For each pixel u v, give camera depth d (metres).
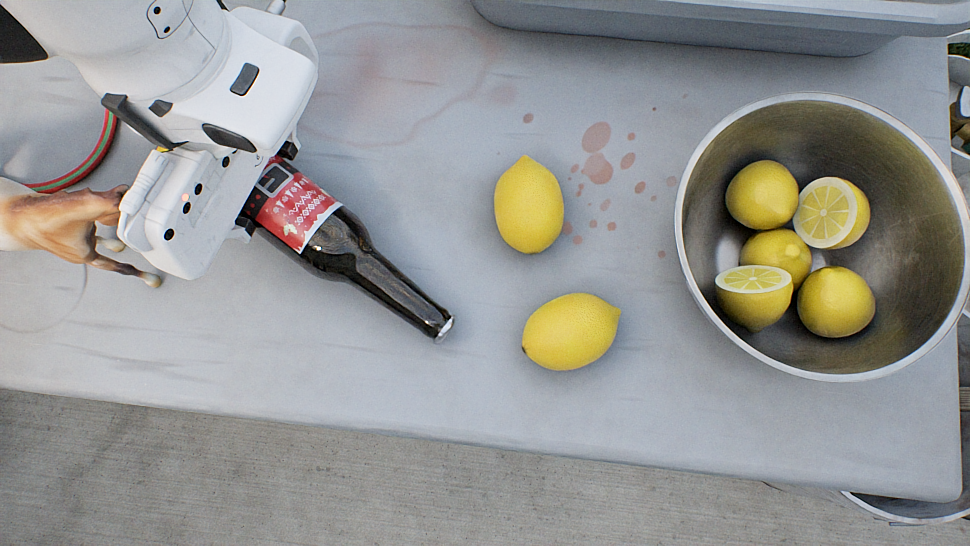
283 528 1.311
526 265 0.668
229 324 0.651
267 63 0.465
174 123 0.457
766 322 0.605
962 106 1.051
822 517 1.332
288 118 0.462
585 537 1.317
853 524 1.331
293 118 0.466
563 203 0.646
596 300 0.616
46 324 0.648
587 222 0.679
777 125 0.629
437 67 0.713
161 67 0.427
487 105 0.705
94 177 0.680
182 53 0.430
